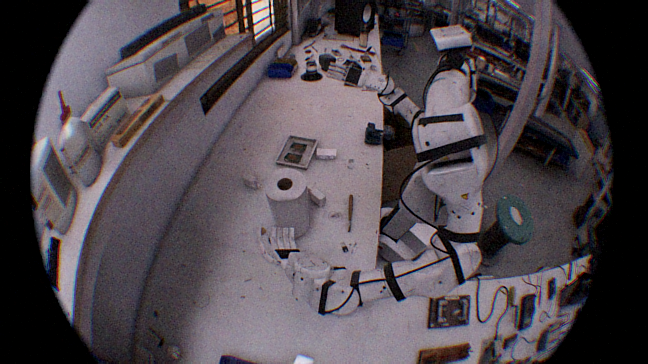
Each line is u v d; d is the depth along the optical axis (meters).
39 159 0.087
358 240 0.836
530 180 2.085
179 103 0.430
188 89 0.441
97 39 0.265
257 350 0.571
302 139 1.156
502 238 1.338
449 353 0.481
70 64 0.184
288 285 0.727
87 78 0.300
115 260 0.511
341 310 0.477
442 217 1.828
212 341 0.570
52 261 0.109
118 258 0.529
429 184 0.452
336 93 1.458
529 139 2.290
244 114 1.319
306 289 0.504
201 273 0.731
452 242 0.450
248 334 0.606
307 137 1.145
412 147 1.477
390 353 0.564
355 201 0.944
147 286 0.657
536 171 2.186
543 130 1.904
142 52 0.341
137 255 0.641
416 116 0.877
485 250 1.541
